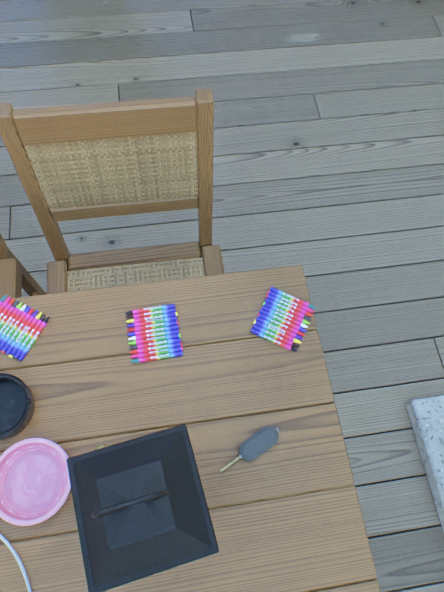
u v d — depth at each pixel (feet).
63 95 6.692
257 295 2.944
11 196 6.017
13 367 2.707
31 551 2.357
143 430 2.626
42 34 7.132
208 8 7.516
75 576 2.324
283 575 2.364
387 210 6.180
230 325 2.860
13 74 6.803
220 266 4.104
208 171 3.503
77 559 2.352
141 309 2.847
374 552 4.635
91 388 2.679
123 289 2.921
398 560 4.617
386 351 5.435
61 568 2.334
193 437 2.600
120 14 7.390
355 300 5.665
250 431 2.626
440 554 4.653
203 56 7.100
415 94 6.989
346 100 6.885
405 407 5.196
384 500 4.821
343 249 5.928
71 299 2.881
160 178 3.516
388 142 6.618
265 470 2.551
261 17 7.480
